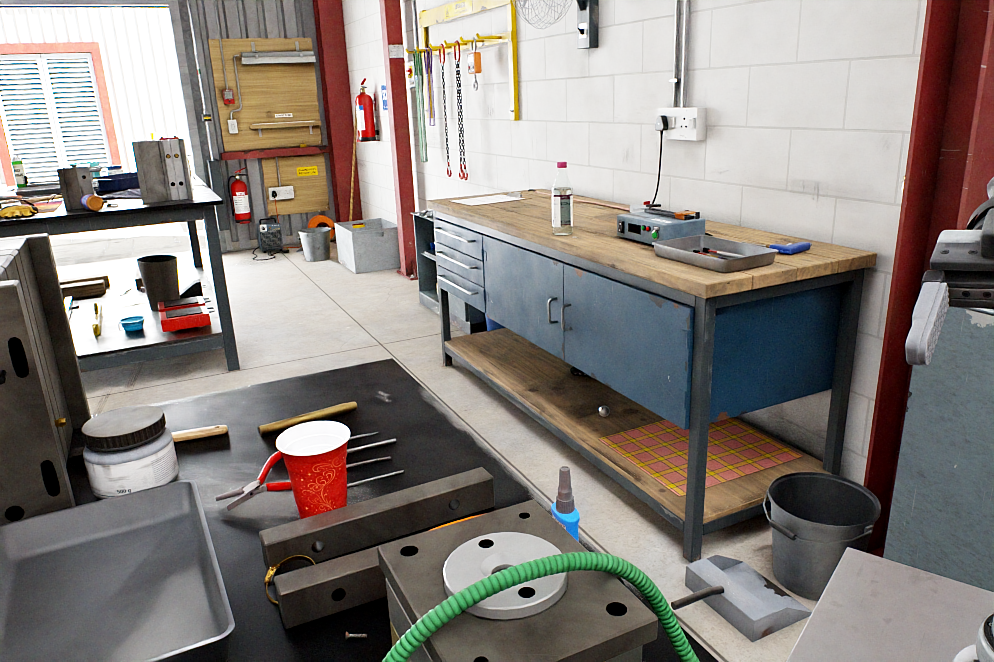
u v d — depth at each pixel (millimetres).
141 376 3828
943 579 913
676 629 498
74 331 3897
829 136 2216
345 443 788
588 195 3479
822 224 2296
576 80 3401
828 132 2217
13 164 4630
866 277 2185
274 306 5050
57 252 7355
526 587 446
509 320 2962
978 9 1653
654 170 3001
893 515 1695
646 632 426
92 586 732
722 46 2544
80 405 1095
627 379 2259
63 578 747
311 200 7200
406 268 5680
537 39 3649
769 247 2168
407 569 481
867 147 2106
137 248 7379
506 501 861
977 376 1459
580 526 2353
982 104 1589
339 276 5835
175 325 3789
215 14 6411
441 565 483
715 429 2662
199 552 779
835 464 2328
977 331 1443
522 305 2833
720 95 2595
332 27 6591
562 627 423
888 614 857
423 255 4908
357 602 690
